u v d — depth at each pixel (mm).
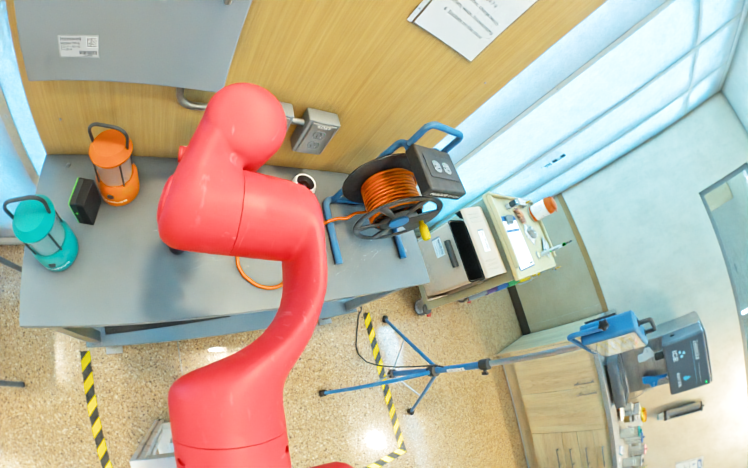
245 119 208
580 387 1663
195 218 180
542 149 1434
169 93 494
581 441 1562
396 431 1508
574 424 1643
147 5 244
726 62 727
